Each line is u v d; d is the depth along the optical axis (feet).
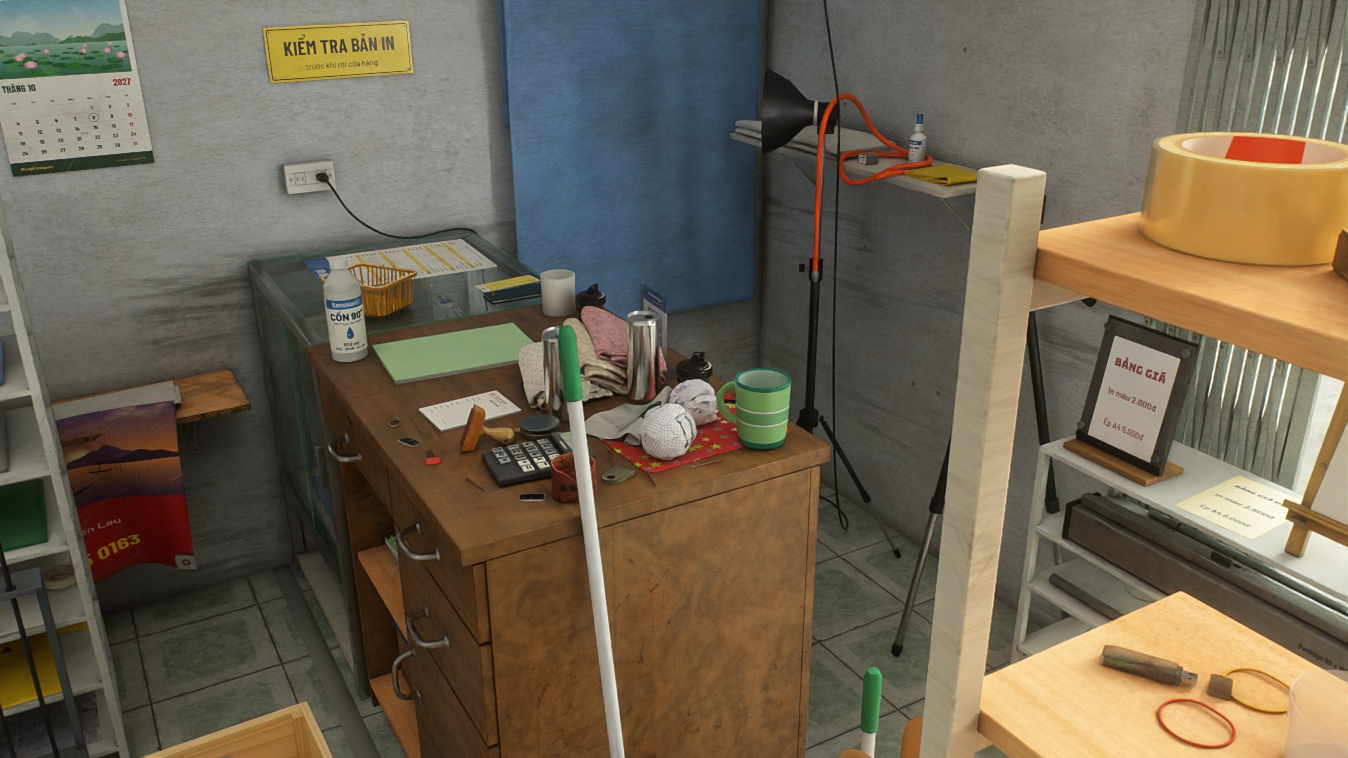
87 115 8.285
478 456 5.784
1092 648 2.450
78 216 8.488
